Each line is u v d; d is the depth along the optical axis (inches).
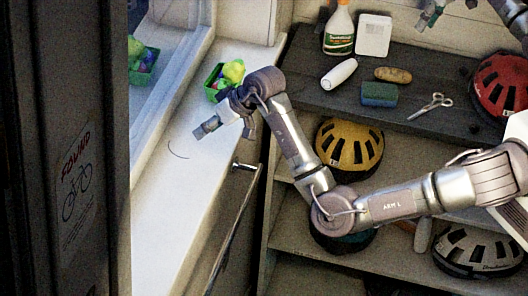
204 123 99.24
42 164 58.55
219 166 103.41
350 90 119.57
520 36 106.82
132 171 98.93
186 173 102.42
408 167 128.86
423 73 122.69
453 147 131.99
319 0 126.78
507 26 107.86
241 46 117.49
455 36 124.92
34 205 58.75
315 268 145.84
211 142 105.84
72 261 69.33
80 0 60.42
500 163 88.42
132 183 99.67
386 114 116.93
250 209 130.84
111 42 65.26
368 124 117.12
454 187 89.12
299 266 145.92
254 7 115.20
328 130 127.91
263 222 131.61
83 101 64.63
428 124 116.14
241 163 113.31
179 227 97.25
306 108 118.02
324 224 94.08
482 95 116.46
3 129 52.96
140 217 97.86
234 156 113.11
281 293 142.26
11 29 50.38
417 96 119.52
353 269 146.12
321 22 128.39
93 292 75.17
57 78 59.68
